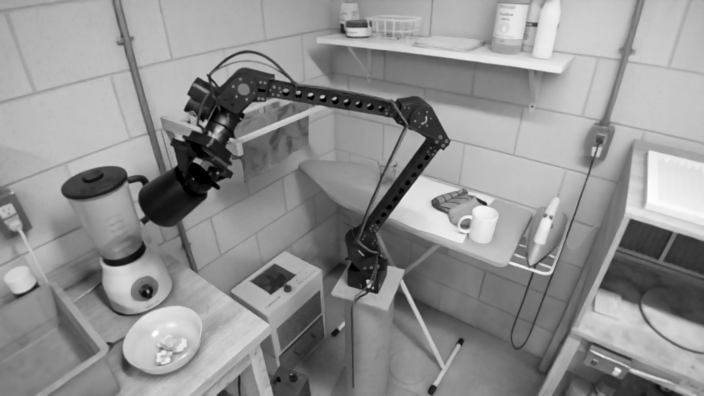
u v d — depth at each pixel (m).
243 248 1.691
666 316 0.986
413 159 0.947
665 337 0.950
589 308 1.056
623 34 1.066
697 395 0.864
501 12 1.111
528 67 1.068
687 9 0.941
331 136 1.968
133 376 0.832
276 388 1.472
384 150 1.833
